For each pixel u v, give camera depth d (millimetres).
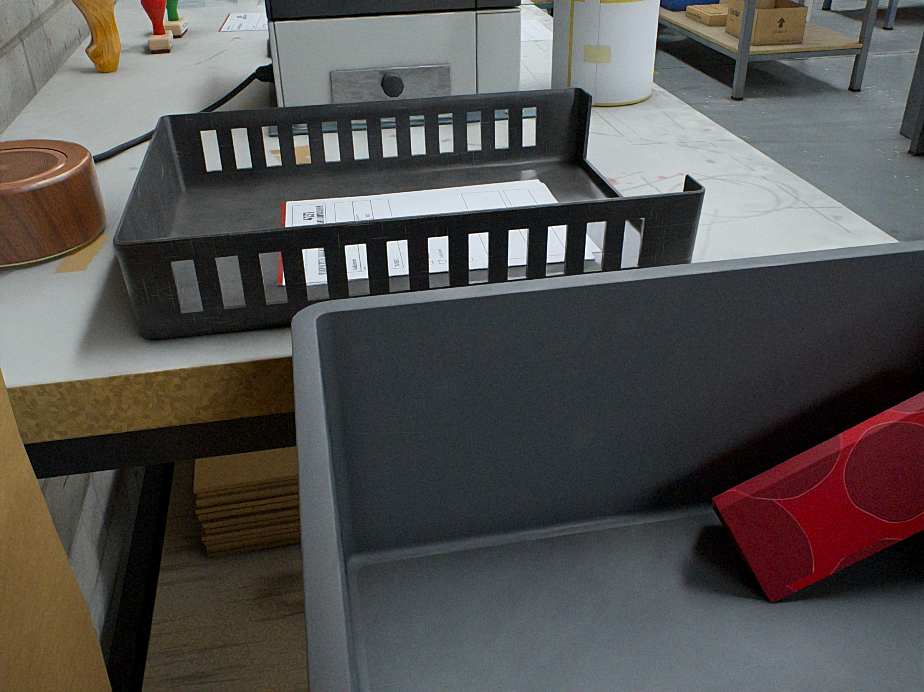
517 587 498
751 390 513
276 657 1092
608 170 752
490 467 504
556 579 503
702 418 516
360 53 865
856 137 3555
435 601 490
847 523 474
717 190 706
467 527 524
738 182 721
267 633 1125
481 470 504
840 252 483
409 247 508
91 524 1215
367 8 846
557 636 467
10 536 417
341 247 500
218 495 1198
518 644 463
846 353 513
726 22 4294
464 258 519
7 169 617
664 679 443
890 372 527
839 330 503
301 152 808
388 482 495
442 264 583
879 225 2779
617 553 520
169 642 1115
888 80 4326
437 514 514
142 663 1358
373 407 468
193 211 676
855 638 463
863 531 474
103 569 1248
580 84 918
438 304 444
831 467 469
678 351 488
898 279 493
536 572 508
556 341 469
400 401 469
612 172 747
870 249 485
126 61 1146
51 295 565
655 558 516
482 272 574
